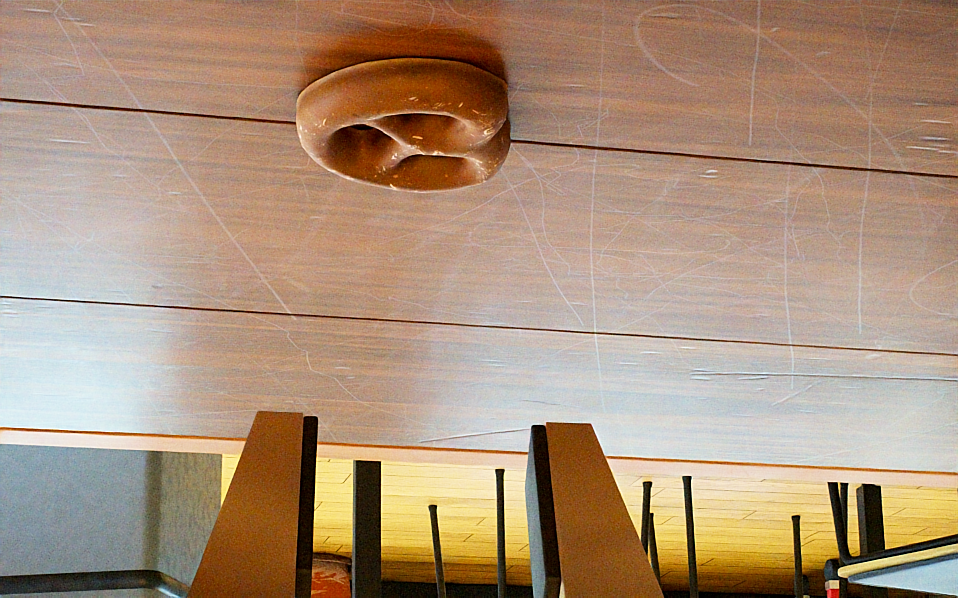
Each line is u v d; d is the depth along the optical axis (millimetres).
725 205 415
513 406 557
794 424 578
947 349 511
